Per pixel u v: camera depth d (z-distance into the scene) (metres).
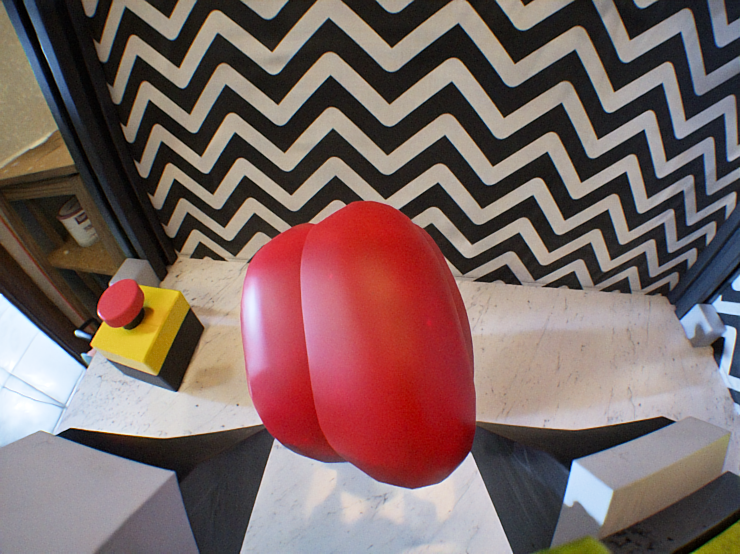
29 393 0.730
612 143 0.180
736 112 0.129
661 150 0.173
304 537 0.147
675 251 0.241
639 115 0.159
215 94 0.184
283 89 0.183
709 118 0.141
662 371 0.223
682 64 0.122
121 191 0.214
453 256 0.282
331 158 0.221
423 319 0.070
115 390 0.200
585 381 0.225
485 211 0.243
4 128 0.414
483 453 0.080
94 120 0.165
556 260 0.272
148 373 0.187
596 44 0.134
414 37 0.153
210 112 0.194
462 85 0.173
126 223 0.230
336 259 0.075
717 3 0.087
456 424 0.065
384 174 0.228
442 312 0.074
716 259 0.217
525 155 0.202
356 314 0.070
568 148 0.192
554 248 0.262
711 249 0.219
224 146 0.216
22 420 0.650
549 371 0.234
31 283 0.564
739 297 0.199
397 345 0.066
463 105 0.183
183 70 0.168
